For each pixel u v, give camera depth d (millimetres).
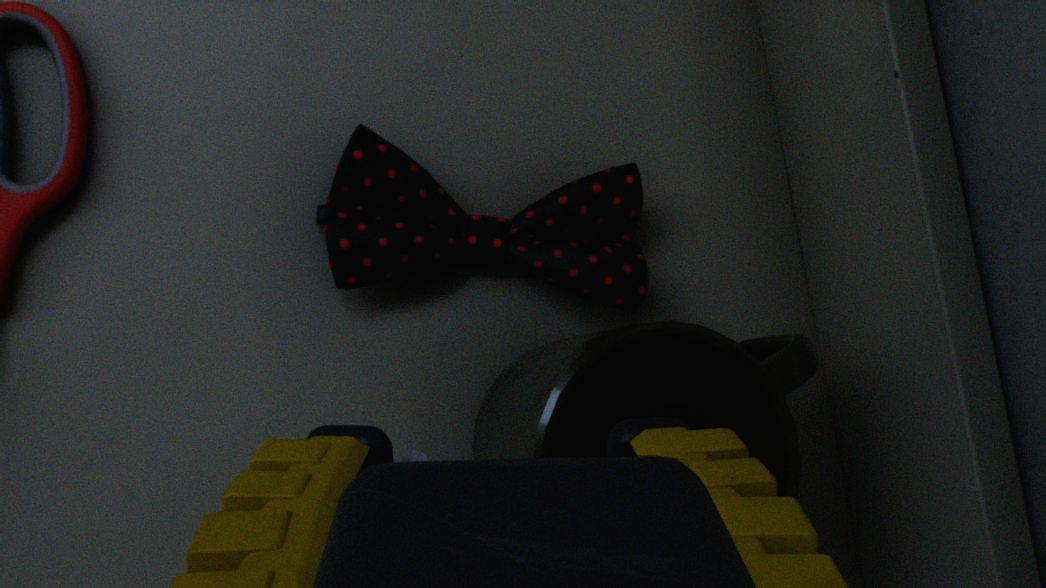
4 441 308
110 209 324
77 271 319
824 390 383
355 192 328
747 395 285
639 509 51
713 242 378
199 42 338
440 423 343
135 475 316
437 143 355
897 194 323
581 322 361
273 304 334
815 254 377
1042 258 291
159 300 324
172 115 332
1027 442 307
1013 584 303
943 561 326
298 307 336
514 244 343
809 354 295
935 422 320
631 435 145
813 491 377
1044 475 302
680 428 146
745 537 115
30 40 324
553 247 341
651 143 377
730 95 388
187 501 319
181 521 318
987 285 315
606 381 354
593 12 377
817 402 382
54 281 317
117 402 317
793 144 381
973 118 311
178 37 336
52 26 315
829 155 358
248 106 339
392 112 352
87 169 323
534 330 356
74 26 328
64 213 320
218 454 323
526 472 56
